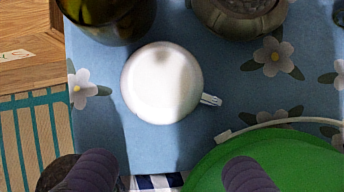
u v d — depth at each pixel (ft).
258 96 0.963
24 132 4.061
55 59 3.914
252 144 0.798
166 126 0.979
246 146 0.800
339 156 0.494
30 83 4.119
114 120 0.994
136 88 0.744
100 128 0.995
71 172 0.260
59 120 4.031
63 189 0.223
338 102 0.941
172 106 0.744
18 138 4.064
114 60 1.007
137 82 0.745
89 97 1.005
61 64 4.101
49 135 4.028
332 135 0.935
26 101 4.090
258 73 0.968
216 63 0.981
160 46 0.756
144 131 0.984
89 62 1.014
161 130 0.980
